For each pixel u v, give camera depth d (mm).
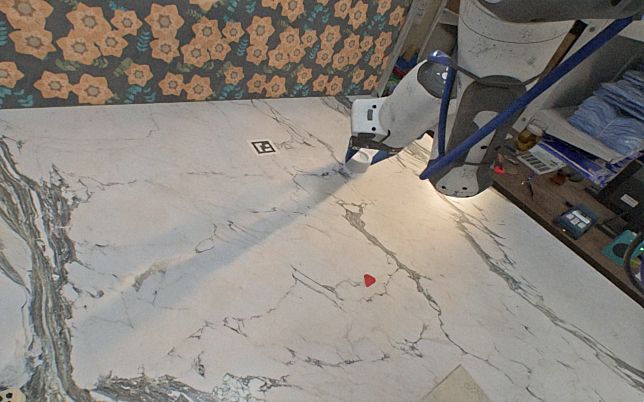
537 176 1519
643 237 181
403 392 467
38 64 624
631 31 1505
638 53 2214
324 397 432
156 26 692
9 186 523
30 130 621
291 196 697
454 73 363
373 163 828
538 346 596
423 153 1012
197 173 666
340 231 663
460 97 376
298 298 527
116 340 411
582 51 205
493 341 575
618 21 195
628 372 613
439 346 537
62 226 500
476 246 755
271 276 542
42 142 608
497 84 330
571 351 610
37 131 624
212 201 623
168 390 389
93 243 495
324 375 452
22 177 542
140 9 656
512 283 699
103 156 627
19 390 335
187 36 738
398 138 576
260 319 484
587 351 621
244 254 558
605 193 1403
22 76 623
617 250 1162
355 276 592
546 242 850
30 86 640
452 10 2149
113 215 540
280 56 906
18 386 353
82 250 482
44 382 362
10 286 421
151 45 710
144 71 737
